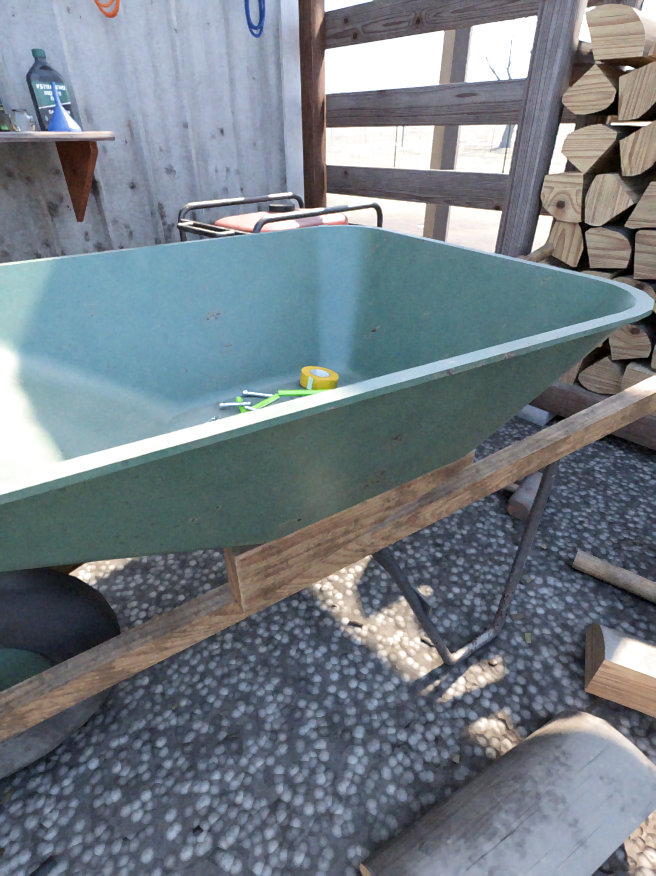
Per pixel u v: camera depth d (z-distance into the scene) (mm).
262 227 1585
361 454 438
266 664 834
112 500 299
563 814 568
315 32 2111
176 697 786
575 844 545
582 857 538
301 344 886
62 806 659
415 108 1987
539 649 855
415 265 796
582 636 876
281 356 868
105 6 1630
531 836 552
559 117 1207
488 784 626
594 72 1103
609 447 1401
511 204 1304
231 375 824
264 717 758
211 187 2251
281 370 869
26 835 632
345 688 797
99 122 1836
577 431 705
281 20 2152
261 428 294
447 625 898
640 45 1023
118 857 612
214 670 825
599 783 595
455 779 683
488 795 608
